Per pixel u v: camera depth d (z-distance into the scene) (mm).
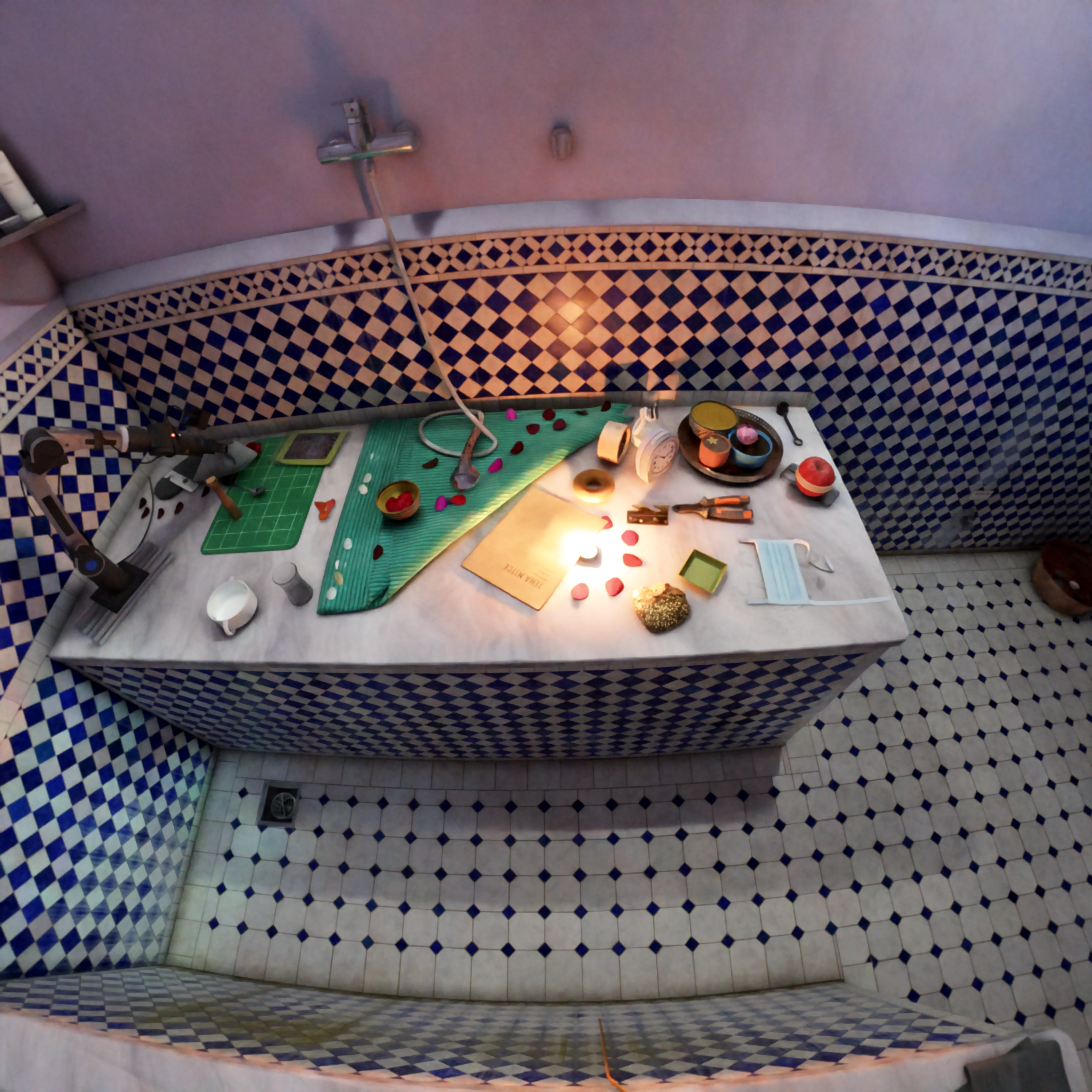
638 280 1132
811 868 1373
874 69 774
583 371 1344
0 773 888
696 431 1288
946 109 813
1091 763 1443
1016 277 1050
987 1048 554
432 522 1174
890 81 787
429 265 1091
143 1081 574
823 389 1367
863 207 994
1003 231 988
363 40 755
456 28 750
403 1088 585
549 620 1045
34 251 985
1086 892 1217
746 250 1061
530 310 1198
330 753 1634
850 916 1279
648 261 1094
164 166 892
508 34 761
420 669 1035
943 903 1265
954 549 2004
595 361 1318
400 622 1058
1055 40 688
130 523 1289
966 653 1744
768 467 1247
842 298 1142
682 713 1277
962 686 1668
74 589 1127
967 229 993
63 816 1027
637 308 1192
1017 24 680
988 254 1013
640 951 1280
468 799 1569
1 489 932
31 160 836
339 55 771
